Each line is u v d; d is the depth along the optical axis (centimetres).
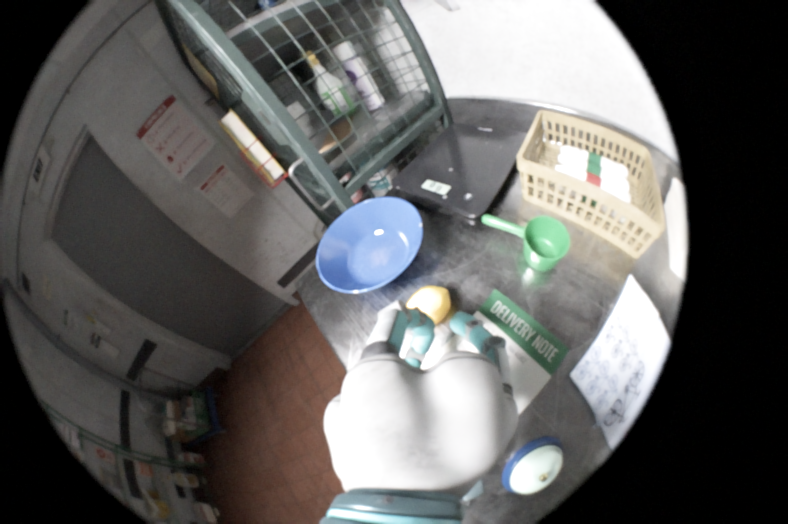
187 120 79.4
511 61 25.3
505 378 8.7
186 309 129.4
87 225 66.2
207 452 98.1
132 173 72.4
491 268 26.0
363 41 52.6
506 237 27.1
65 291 52.3
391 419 6.1
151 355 111.9
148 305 110.2
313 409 102.6
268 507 50.2
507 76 29.6
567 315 14.9
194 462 80.8
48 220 36.2
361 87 51.3
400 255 36.2
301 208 136.5
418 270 33.3
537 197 25.2
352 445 5.8
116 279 89.6
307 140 38.2
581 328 12.4
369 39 47.1
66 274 52.7
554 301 17.2
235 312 153.8
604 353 7.3
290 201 130.6
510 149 32.5
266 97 30.7
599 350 8.1
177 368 130.0
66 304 53.0
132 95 53.8
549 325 16.1
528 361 15.5
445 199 35.1
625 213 8.6
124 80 45.7
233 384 145.0
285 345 147.7
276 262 143.4
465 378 6.5
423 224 38.6
